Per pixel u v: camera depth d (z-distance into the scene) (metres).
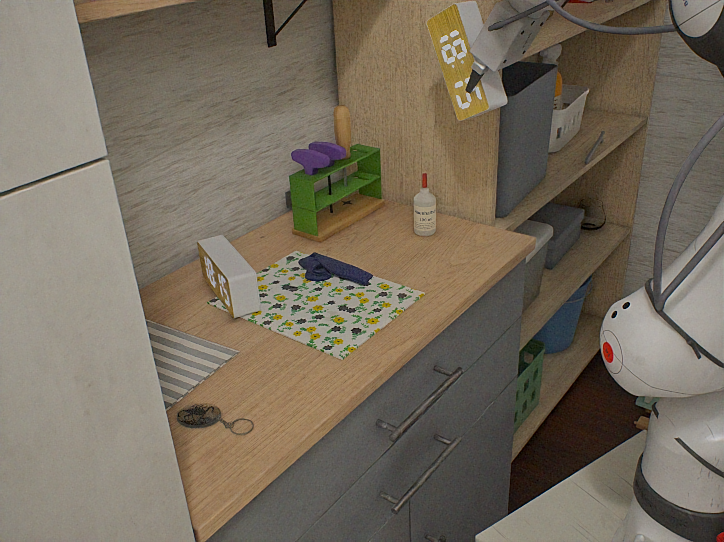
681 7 0.547
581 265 2.109
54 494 0.601
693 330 0.640
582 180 2.350
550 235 1.865
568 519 0.937
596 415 2.189
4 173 0.496
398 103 1.459
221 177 1.359
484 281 1.220
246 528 0.869
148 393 0.657
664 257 2.371
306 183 1.332
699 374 0.657
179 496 0.727
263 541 0.905
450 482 1.361
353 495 1.065
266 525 0.902
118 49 1.116
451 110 1.390
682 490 0.759
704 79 2.076
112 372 0.617
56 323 0.560
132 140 1.179
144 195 1.227
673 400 0.777
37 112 0.504
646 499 0.799
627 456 1.032
